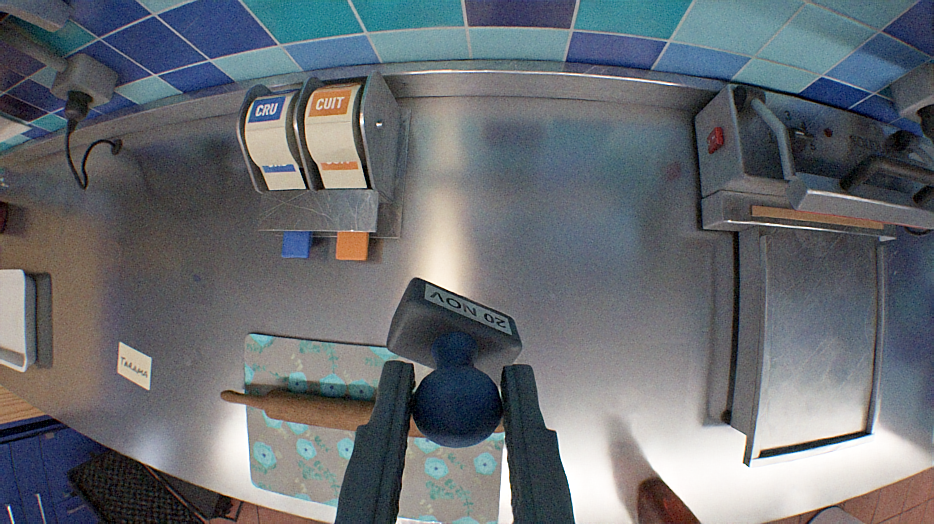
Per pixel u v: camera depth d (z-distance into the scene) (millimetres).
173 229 501
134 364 488
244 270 484
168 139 518
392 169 460
